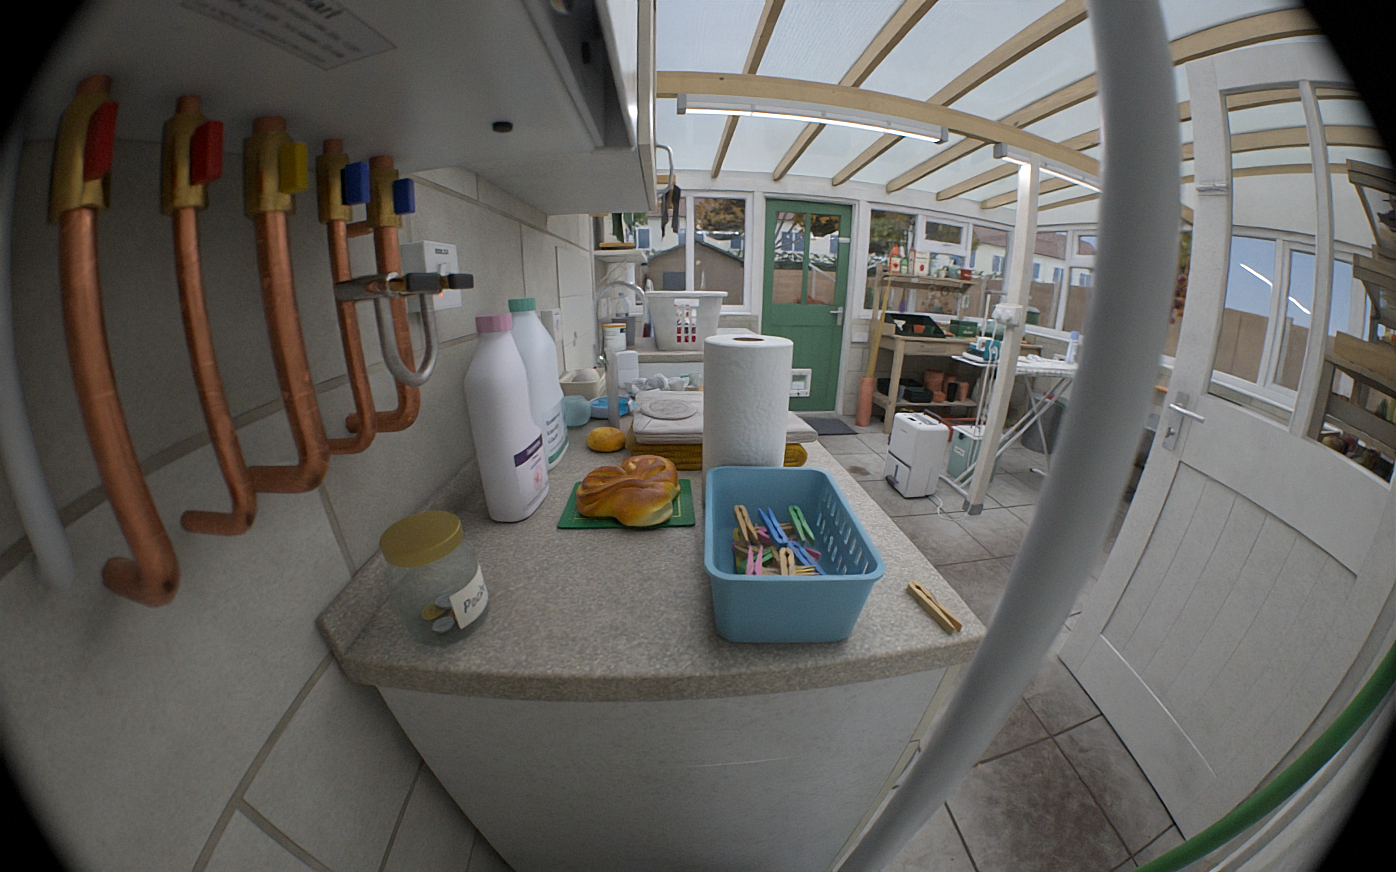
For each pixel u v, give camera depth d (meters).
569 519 0.533
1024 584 0.110
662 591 0.412
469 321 0.620
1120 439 0.083
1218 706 0.534
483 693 0.317
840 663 0.325
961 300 3.565
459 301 0.523
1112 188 0.070
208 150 0.106
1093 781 0.750
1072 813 0.690
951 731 0.137
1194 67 0.451
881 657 0.328
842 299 3.673
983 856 0.667
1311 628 0.322
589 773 0.379
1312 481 0.379
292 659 0.252
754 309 3.595
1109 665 0.957
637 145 0.546
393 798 0.331
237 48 0.083
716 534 0.495
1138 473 2.337
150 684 0.122
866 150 2.571
